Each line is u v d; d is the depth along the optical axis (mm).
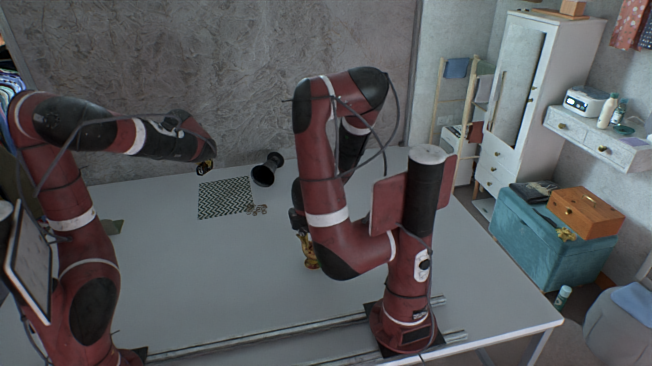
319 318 1150
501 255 1399
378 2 1741
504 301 1217
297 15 1694
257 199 1768
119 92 1702
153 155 868
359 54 1858
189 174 1988
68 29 1519
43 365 1061
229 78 1781
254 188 1851
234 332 1148
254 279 1335
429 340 970
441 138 3108
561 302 1985
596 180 2128
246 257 1433
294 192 1132
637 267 1935
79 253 869
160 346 1111
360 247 890
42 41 1521
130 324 1181
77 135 679
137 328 1168
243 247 1482
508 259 1380
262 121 1938
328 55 1826
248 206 1716
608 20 1913
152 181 1937
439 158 763
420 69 2956
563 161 2358
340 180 858
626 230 1975
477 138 2721
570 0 1876
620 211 1998
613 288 1770
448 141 2999
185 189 1861
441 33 2828
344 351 1083
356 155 1046
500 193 2345
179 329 1162
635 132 1756
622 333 1612
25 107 697
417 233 868
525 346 1868
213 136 1923
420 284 951
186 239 1533
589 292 2143
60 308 775
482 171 2770
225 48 1703
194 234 1559
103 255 891
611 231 1907
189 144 957
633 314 1590
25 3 1436
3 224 642
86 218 896
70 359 800
